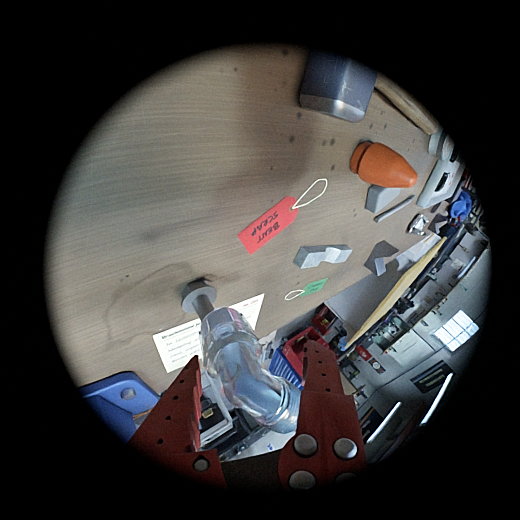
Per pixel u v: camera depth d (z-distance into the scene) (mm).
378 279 1703
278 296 316
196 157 120
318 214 236
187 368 92
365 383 7054
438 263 3951
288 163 164
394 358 5880
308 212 223
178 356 255
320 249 275
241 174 146
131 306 162
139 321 178
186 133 108
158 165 110
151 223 130
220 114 111
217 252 182
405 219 466
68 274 113
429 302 4536
